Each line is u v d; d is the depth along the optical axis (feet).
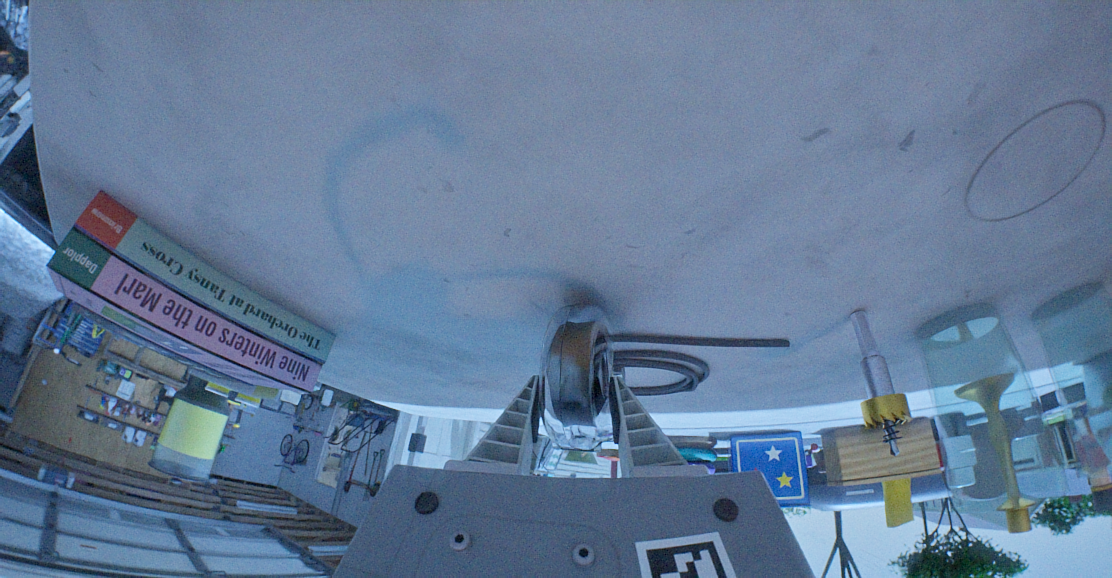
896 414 0.422
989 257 0.369
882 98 0.233
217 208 0.460
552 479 0.276
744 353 0.770
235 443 21.028
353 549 0.202
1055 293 0.406
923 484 5.230
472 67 0.268
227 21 0.213
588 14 0.225
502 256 0.515
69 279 0.358
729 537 0.214
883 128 0.257
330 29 0.234
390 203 0.430
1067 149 0.193
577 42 0.244
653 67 0.255
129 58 0.219
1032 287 0.406
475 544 0.217
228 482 18.611
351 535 17.058
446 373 1.201
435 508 0.243
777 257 0.448
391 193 0.413
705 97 0.271
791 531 0.210
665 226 0.422
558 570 0.200
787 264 0.459
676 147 0.320
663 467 0.341
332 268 0.602
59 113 0.253
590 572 0.198
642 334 0.720
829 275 0.469
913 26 0.176
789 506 1.638
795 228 0.394
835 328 0.620
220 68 0.253
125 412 10.586
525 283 0.579
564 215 0.423
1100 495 0.961
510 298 0.633
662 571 0.195
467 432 13.626
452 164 0.366
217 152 0.353
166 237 0.552
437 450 11.894
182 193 0.428
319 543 13.624
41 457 6.564
